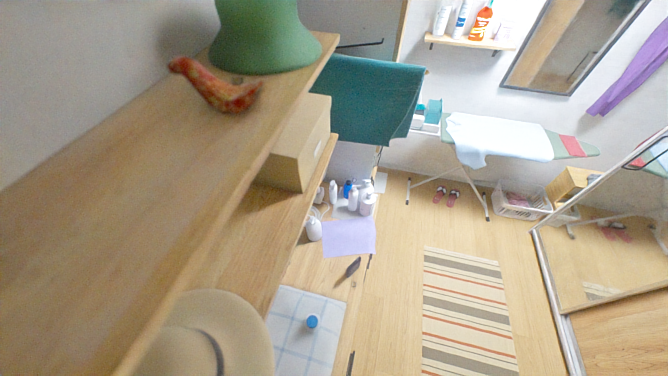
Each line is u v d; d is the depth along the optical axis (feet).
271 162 2.156
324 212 4.509
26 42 1.021
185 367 1.248
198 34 1.856
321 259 3.967
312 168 2.531
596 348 5.036
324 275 3.806
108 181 1.067
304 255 4.007
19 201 0.997
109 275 0.814
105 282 0.799
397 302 6.370
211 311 1.720
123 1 1.332
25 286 0.790
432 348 5.731
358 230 4.299
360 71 2.764
